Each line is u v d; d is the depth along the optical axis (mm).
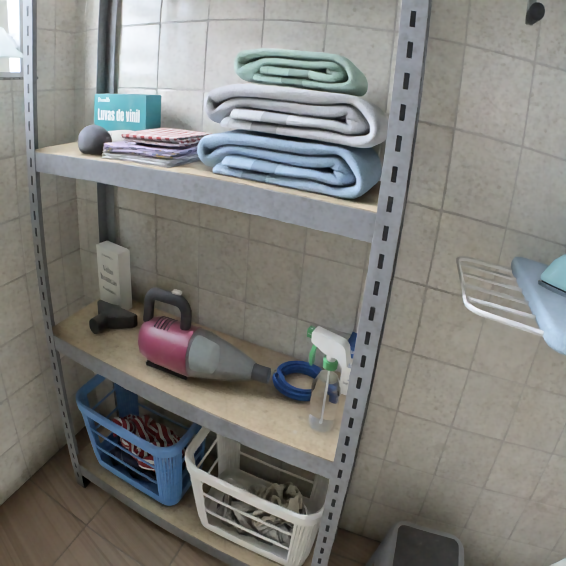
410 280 869
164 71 941
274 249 973
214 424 812
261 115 615
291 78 612
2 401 1000
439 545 887
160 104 925
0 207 905
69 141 1098
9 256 964
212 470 1204
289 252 960
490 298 810
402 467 1019
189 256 1074
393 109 511
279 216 622
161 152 704
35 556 911
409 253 853
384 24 730
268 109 623
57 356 1024
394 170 535
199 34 878
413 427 971
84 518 1060
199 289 1094
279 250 969
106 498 1144
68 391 1284
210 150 697
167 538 1068
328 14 764
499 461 906
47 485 1127
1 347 977
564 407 802
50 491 1110
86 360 927
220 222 1007
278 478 1199
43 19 887
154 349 864
